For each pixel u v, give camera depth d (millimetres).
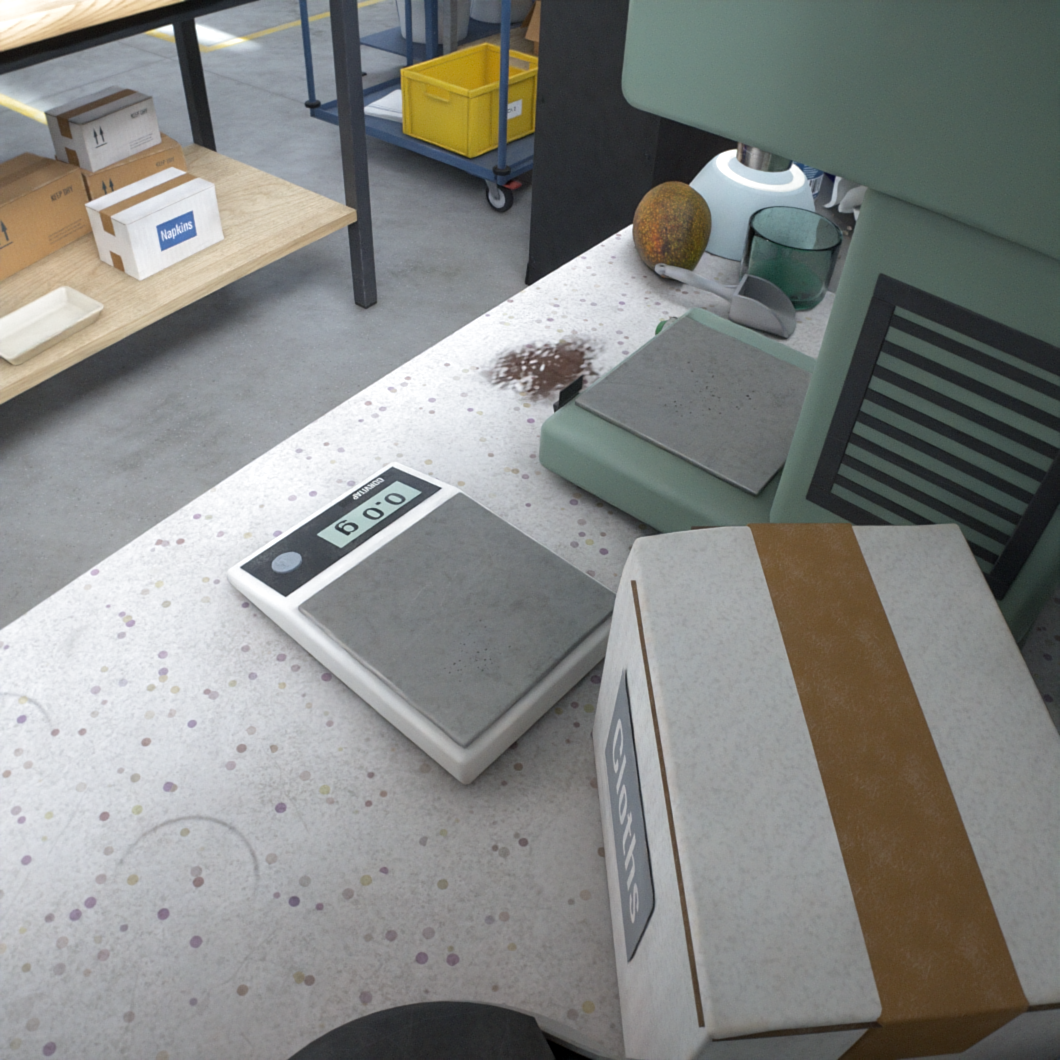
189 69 2304
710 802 290
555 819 455
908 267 386
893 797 292
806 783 296
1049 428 383
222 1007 382
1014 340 371
